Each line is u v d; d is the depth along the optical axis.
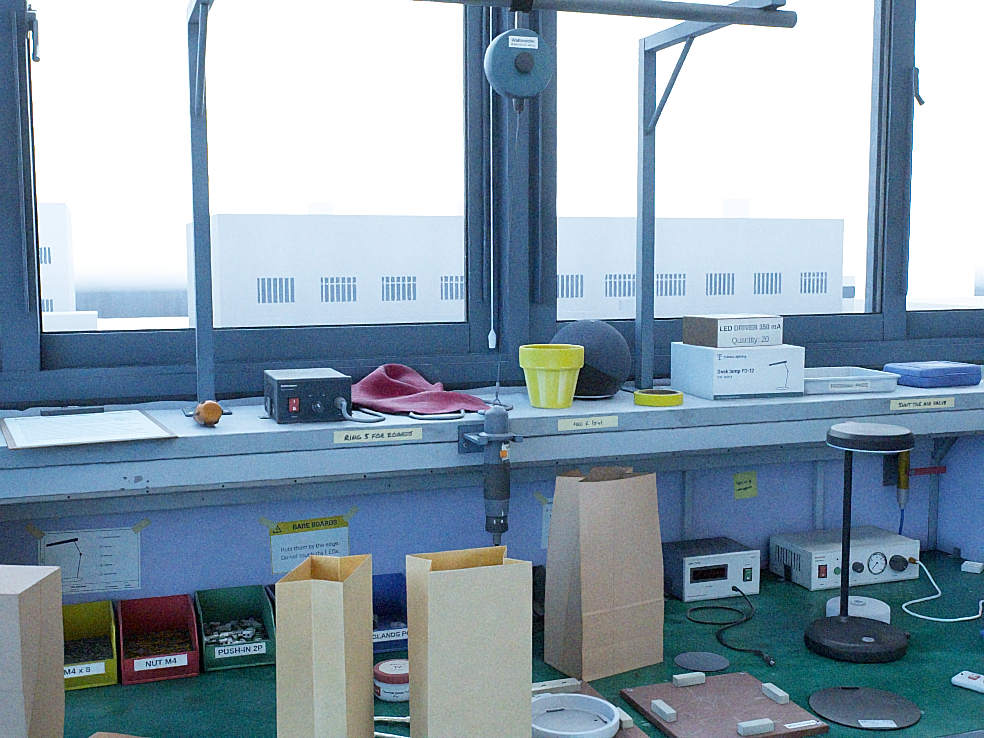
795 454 2.118
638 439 1.757
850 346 2.231
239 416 1.706
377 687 1.517
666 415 1.769
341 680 1.181
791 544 2.049
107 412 1.726
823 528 2.179
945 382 2.038
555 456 1.712
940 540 2.262
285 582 1.178
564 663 1.609
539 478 1.947
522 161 1.963
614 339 1.862
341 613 1.174
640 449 1.760
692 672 1.613
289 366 1.862
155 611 1.730
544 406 1.776
